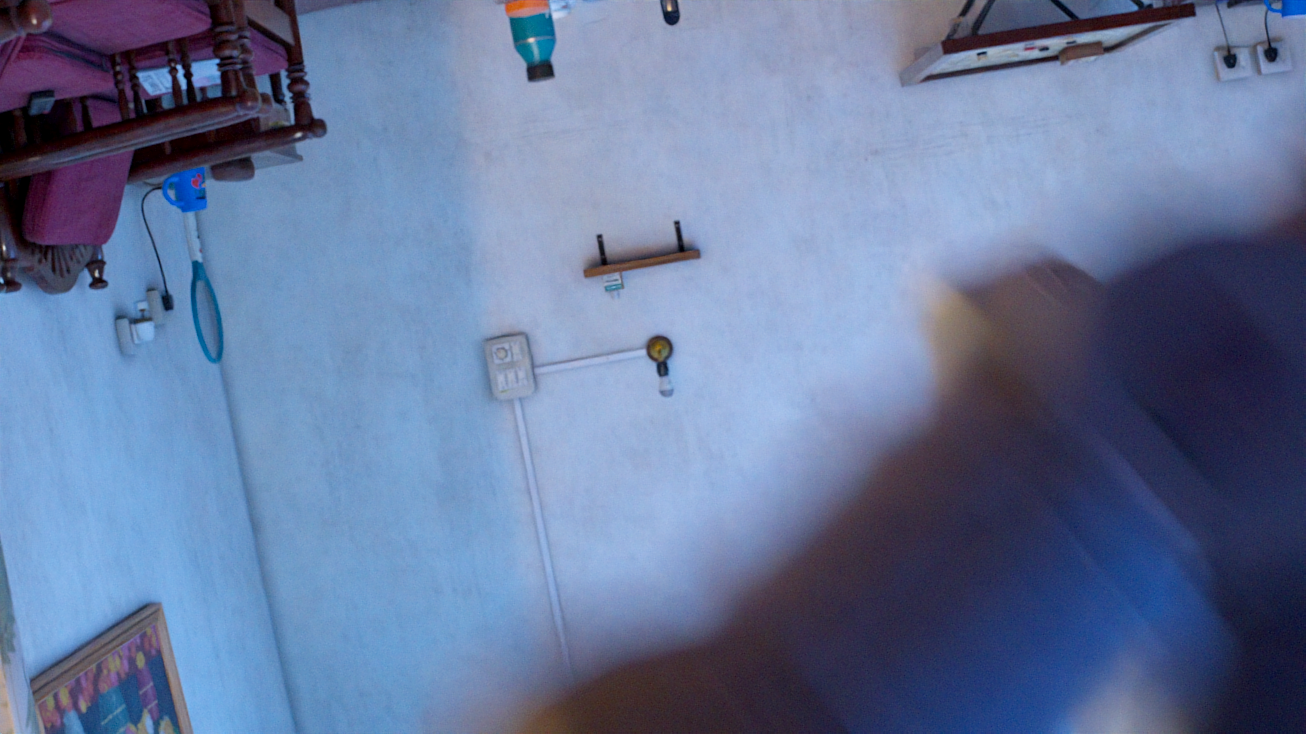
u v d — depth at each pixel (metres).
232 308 4.626
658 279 4.617
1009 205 4.600
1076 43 4.244
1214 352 0.063
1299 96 4.575
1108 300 0.063
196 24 2.812
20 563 2.980
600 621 0.062
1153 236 0.064
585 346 4.631
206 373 4.478
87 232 3.336
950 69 4.427
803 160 4.593
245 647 4.365
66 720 3.012
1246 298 0.064
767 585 0.061
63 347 3.412
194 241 4.097
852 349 4.629
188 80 3.020
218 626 4.160
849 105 4.582
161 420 4.006
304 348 4.633
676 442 4.649
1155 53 4.568
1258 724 0.069
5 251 3.021
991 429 0.062
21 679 1.648
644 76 4.578
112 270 3.822
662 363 4.477
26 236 3.099
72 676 3.075
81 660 3.131
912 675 0.058
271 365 4.637
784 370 4.634
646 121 4.587
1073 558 0.060
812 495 0.064
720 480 4.656
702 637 0.059
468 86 4.581
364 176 4.600
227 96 2.936
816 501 0.064
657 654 0.059
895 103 4.581
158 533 3.826
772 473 4.654
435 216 4.607
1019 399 0.063
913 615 0.059
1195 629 0.064
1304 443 0.064
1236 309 0.064
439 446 4.652
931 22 4.565
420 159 4.596
